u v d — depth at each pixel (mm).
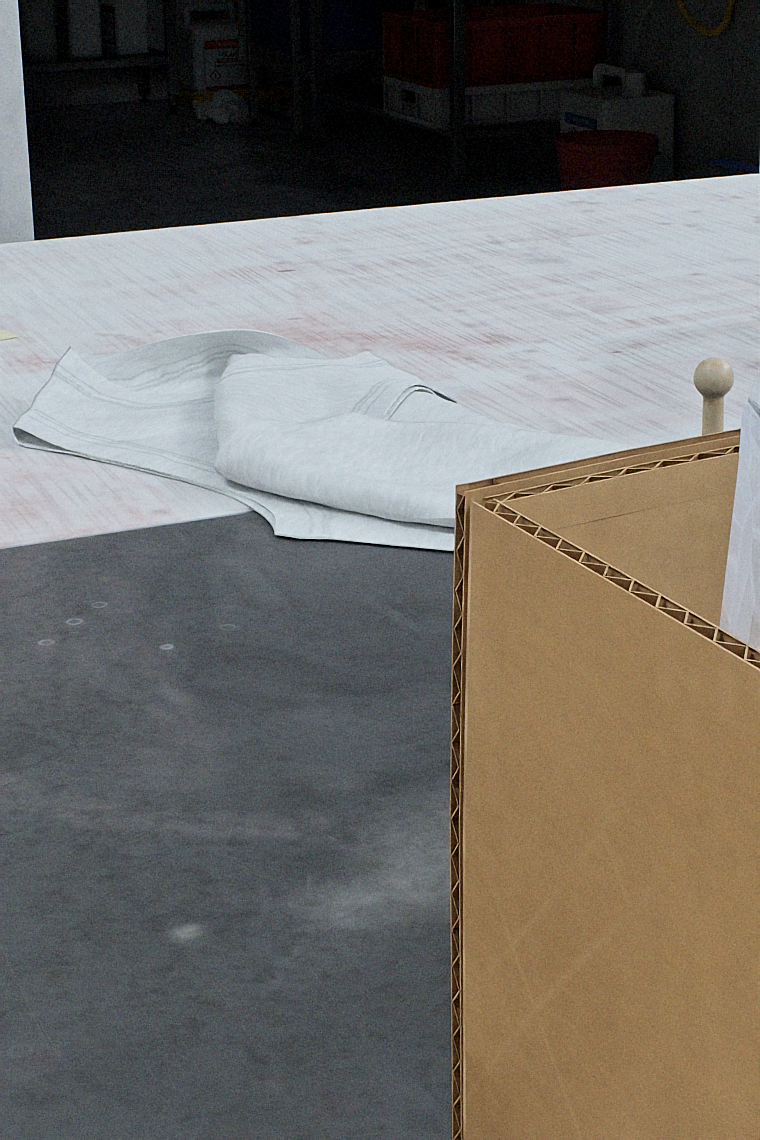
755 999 287
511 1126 370
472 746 360
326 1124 461
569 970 339
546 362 1078
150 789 619
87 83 8418
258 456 866
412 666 704
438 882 563
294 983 516
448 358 1089
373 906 552
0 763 637
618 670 308
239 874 569
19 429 958
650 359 1081
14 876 570
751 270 1279
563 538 327
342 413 927
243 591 773
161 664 709
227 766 633
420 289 1243
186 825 597
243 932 540
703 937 297
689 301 1203
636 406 998
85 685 693
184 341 1040
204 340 1046
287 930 541
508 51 6315
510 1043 365
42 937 539
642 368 1064
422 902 553
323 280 1271
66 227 5982
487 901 364
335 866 573
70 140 7538
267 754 641
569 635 321
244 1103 469
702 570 372
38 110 8300
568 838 332
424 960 525
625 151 5596
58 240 1402
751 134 5850
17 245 1388
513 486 356
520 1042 361
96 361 1021
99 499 878
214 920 546
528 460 871
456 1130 400
